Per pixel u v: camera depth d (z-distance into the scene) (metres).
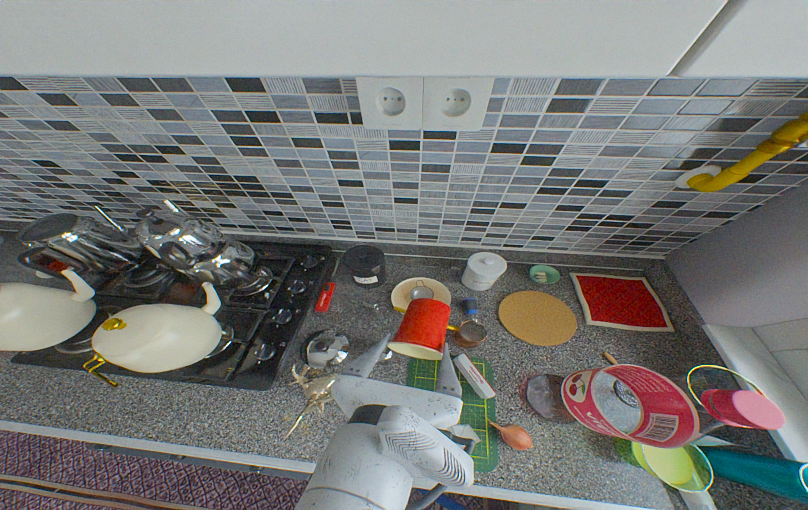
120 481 1.087
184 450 0.468
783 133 0.320
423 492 0.947
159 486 1.073
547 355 0.563
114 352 0.391
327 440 0.473
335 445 0.197
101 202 0.691
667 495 0.415
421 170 0.483
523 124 0.383
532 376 0.536
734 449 0.451
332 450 0.194
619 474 0.433
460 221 0.613
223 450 0.467
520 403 0.504
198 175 0.556
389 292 0.677
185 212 0.695
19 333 0.473
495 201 0.539
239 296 0.636
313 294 0.660
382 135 0.423
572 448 0.457
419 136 0.418
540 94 0.344
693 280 0.586
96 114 0.440
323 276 0.717
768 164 0.403
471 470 0.185
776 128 0.354
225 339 0.532
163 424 0.496
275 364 0.528
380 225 0.661
